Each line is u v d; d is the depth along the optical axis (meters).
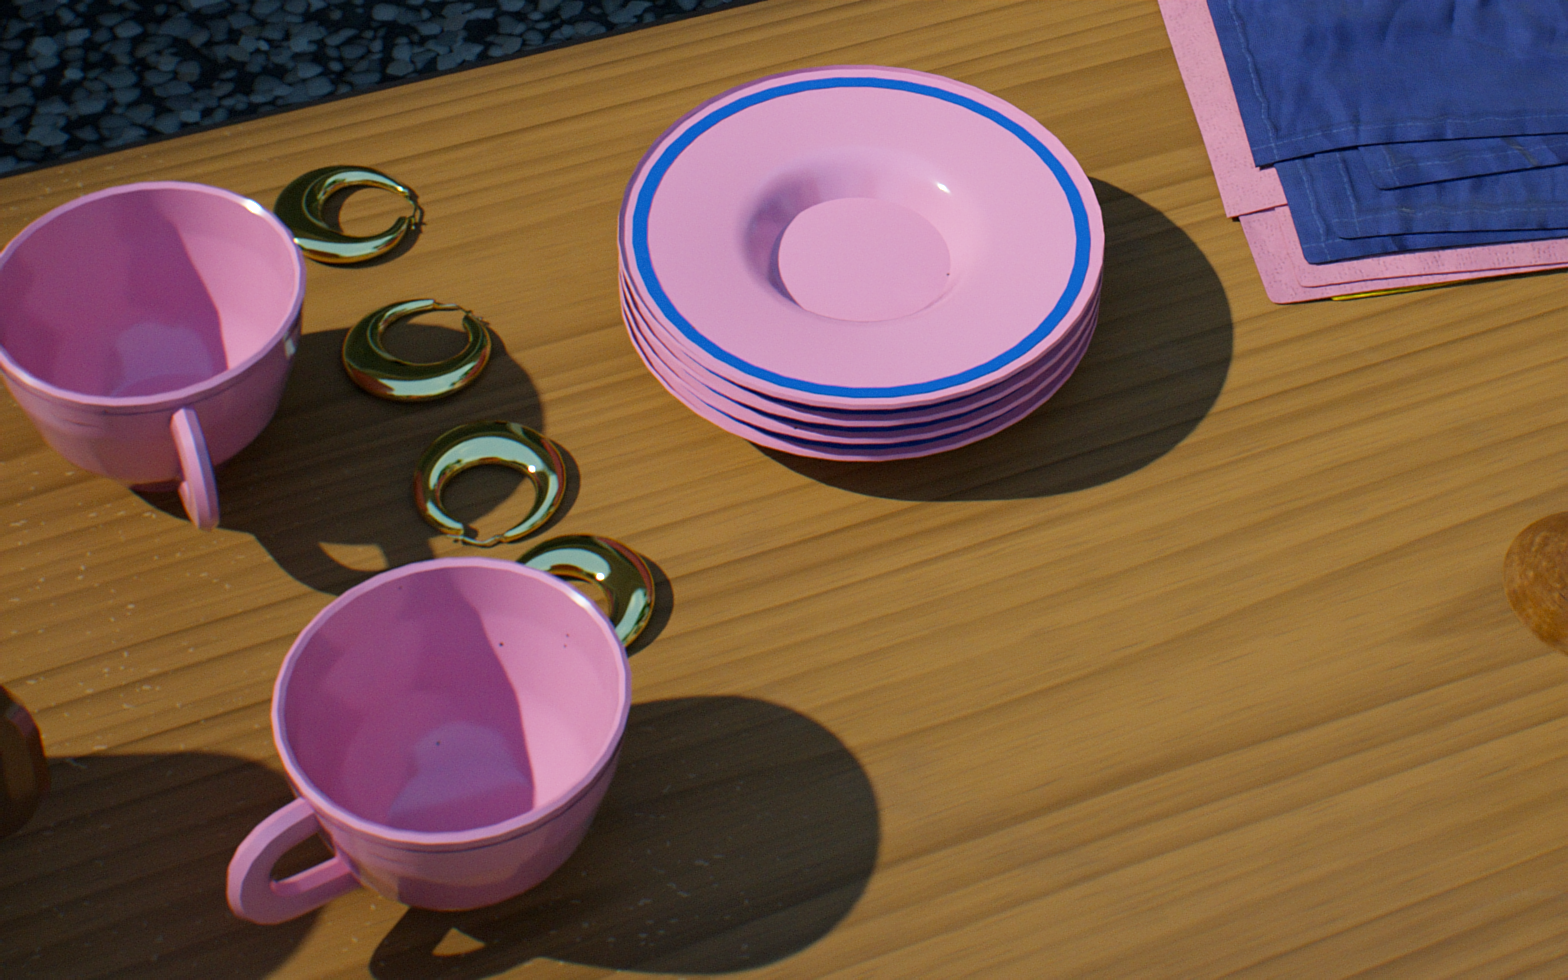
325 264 1.008
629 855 0.849
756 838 0.856
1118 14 1.132
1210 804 0.876
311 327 0.987
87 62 2.164
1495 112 1.081
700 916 0.836
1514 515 0.965
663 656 0.900
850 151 1.010
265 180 1.035
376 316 0.985
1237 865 0.861
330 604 0.828
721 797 0.865
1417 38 1.108
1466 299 1.035
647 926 0.833
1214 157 1.073
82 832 0.841
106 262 0.947
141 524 0.922
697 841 0.854
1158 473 0.967
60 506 0.925
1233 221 1.055
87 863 0.834
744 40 1.106
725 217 0.981
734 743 0.879
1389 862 0.865
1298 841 0.868
